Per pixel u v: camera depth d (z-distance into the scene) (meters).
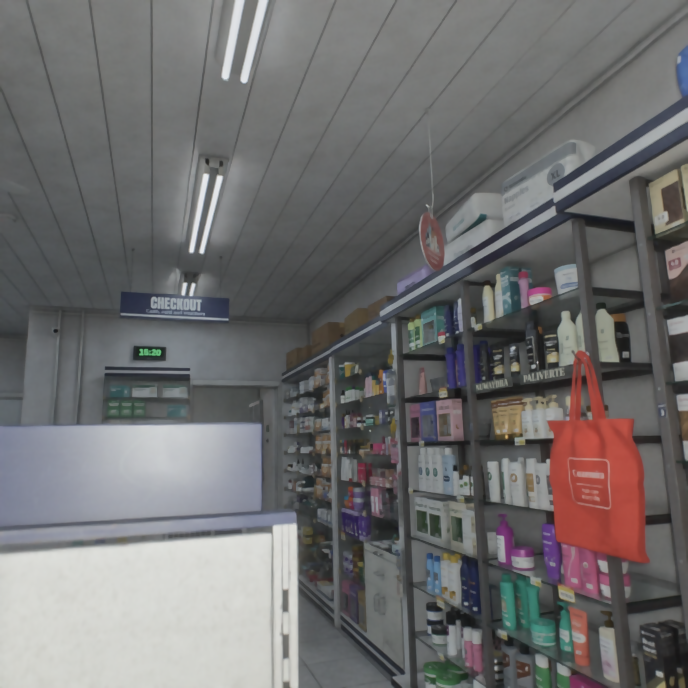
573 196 1.722
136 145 2.738
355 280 5.071
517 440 2.106
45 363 5.645
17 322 6.405
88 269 4.593
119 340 5.918
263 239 4.020
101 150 2.776
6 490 0.585
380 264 4.566
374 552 3.520
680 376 1.441
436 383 2.981
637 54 2.133
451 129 2.664
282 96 2.382
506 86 2.351
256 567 0.645
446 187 3.269
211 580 0.627
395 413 3.350
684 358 1.432
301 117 2.538
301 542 5.453
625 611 1.626
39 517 0.591
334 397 4.519
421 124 2.616
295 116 2.529
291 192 3.286
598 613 2.214
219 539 0.638
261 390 9.479
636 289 2.094
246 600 0.635
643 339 2.056
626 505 1.559
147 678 0.589
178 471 0.645
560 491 1.805
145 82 2.270
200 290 5.282
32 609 0.567
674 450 1.420
